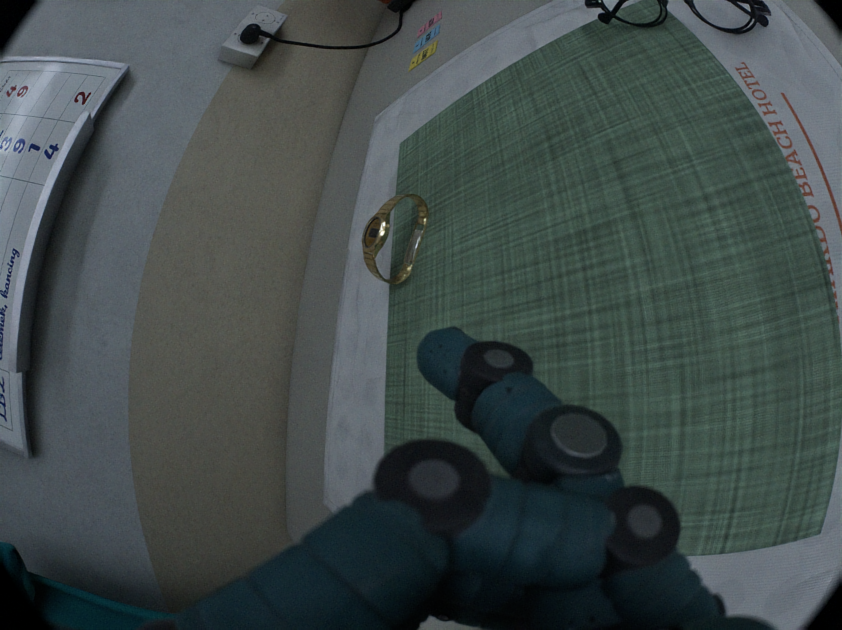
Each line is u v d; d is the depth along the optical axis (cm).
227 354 40.7
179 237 36.6
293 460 40.9
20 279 14.6
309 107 50.9
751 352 8.4
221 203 41.0
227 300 41.4
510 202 20.2
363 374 29.8
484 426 8.0
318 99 52.1
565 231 16.8
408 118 33.7
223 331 40.6
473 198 22.9
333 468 31.2
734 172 9.3
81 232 25.2
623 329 13.5
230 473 38.1
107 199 28.0
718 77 9.1
